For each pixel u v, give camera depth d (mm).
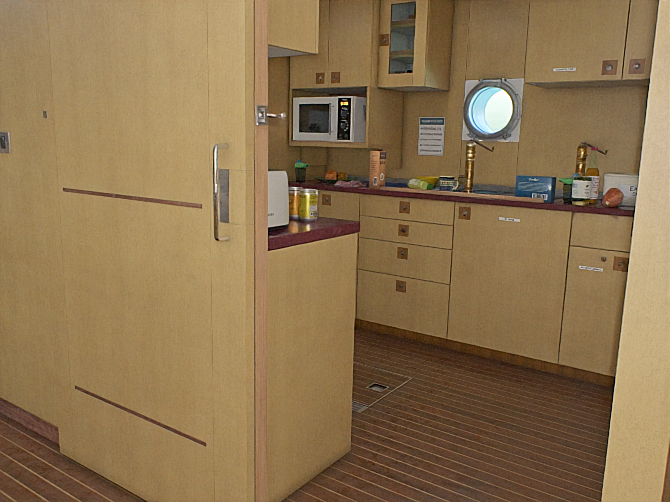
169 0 1595
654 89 1016
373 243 3635
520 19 3445
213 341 1682
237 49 1482
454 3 3654
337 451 2264
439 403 2785
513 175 3592
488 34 3562
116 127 1799
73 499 1993
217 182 1529
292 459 2032
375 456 2307
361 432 2493
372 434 2478
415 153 3944
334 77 3709
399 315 3600
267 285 1657
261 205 1596
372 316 3713
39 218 2199
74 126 1922
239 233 1565
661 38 1000
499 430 2539
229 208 1574
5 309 2446
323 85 3770
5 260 2389
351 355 2260
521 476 2194
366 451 2343
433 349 3500
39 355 2338
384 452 2338
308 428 2087
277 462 1964
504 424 2594
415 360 3319
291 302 1918
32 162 2174
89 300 2010
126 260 1862
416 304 3522
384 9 3545
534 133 3488
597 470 2246
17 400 2495
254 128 1541
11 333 2444
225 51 1506
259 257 1616
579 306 2989
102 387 2037
